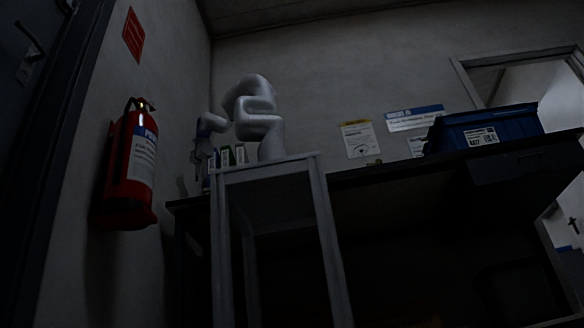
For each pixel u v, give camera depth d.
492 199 1.488
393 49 2.814
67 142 0.937
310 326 1.434
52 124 0.915
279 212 1.227
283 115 2.587
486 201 1.496
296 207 1.213
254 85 1.425
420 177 1.540
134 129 1.117
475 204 1.504
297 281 1.957
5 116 0.868
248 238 1.265
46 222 0.803
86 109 1.075
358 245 2.021
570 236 3.187
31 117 0.931
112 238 1.105
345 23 3.054
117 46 1.343
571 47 2.620
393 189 1.595
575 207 2.882
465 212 1.559
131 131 1.110
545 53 2.648
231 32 3.142
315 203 0.912
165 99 1.799
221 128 1.772
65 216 0.895
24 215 0.768
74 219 0.931
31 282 0.718
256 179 0.975
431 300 1.440
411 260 1.936
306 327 1.433
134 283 1.184
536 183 1.425
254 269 1.195
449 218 1.696
